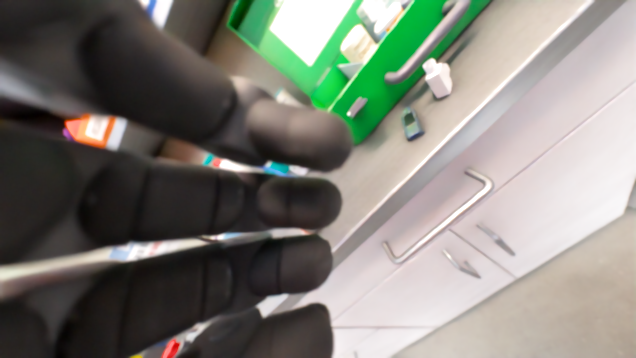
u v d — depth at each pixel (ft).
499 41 0.598
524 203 0.976
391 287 1.126
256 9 1.450
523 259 1.544
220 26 1.805
